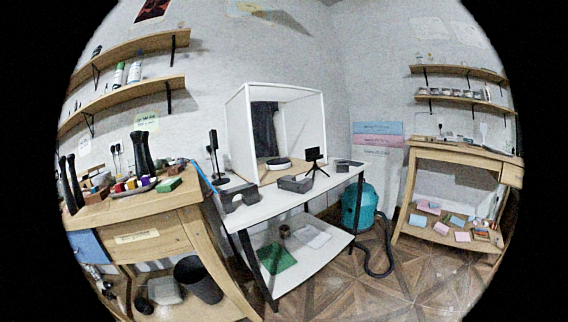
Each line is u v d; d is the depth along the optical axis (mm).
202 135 759
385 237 1018
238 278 792
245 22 743
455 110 640
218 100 782
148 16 252
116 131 396
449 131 716
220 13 605
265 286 457
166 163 499
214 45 673
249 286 730
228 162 881
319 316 486
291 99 904
